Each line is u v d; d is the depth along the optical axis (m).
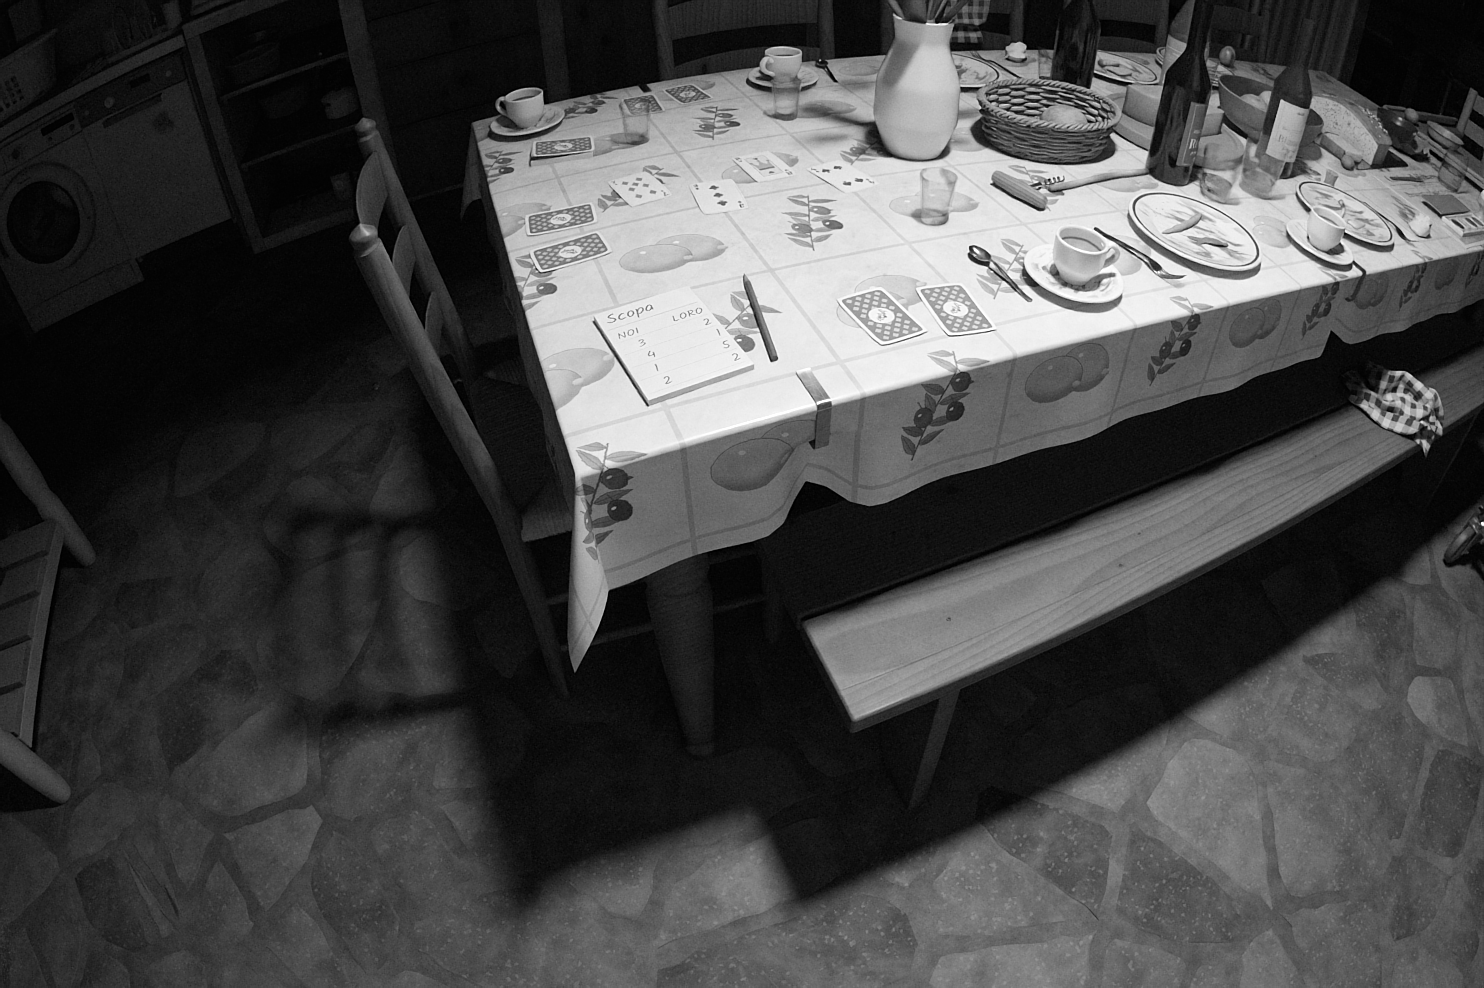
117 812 1.171
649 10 2.397
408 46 2.186
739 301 0.840
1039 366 0.811
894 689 0.892
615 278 0.875
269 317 2.193
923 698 0.897
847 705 0.882
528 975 1.066
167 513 1.676
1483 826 1.072
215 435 1.852
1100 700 1.358
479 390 1.230
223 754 1.279
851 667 0.912
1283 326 0.947
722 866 1.191
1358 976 0.947
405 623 1.484
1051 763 1.285
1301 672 1.363
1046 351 0.798
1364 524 1.602
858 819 1.238
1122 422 1.169
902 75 0.973
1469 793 1.127
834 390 0.747
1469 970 0.888
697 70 1.410
